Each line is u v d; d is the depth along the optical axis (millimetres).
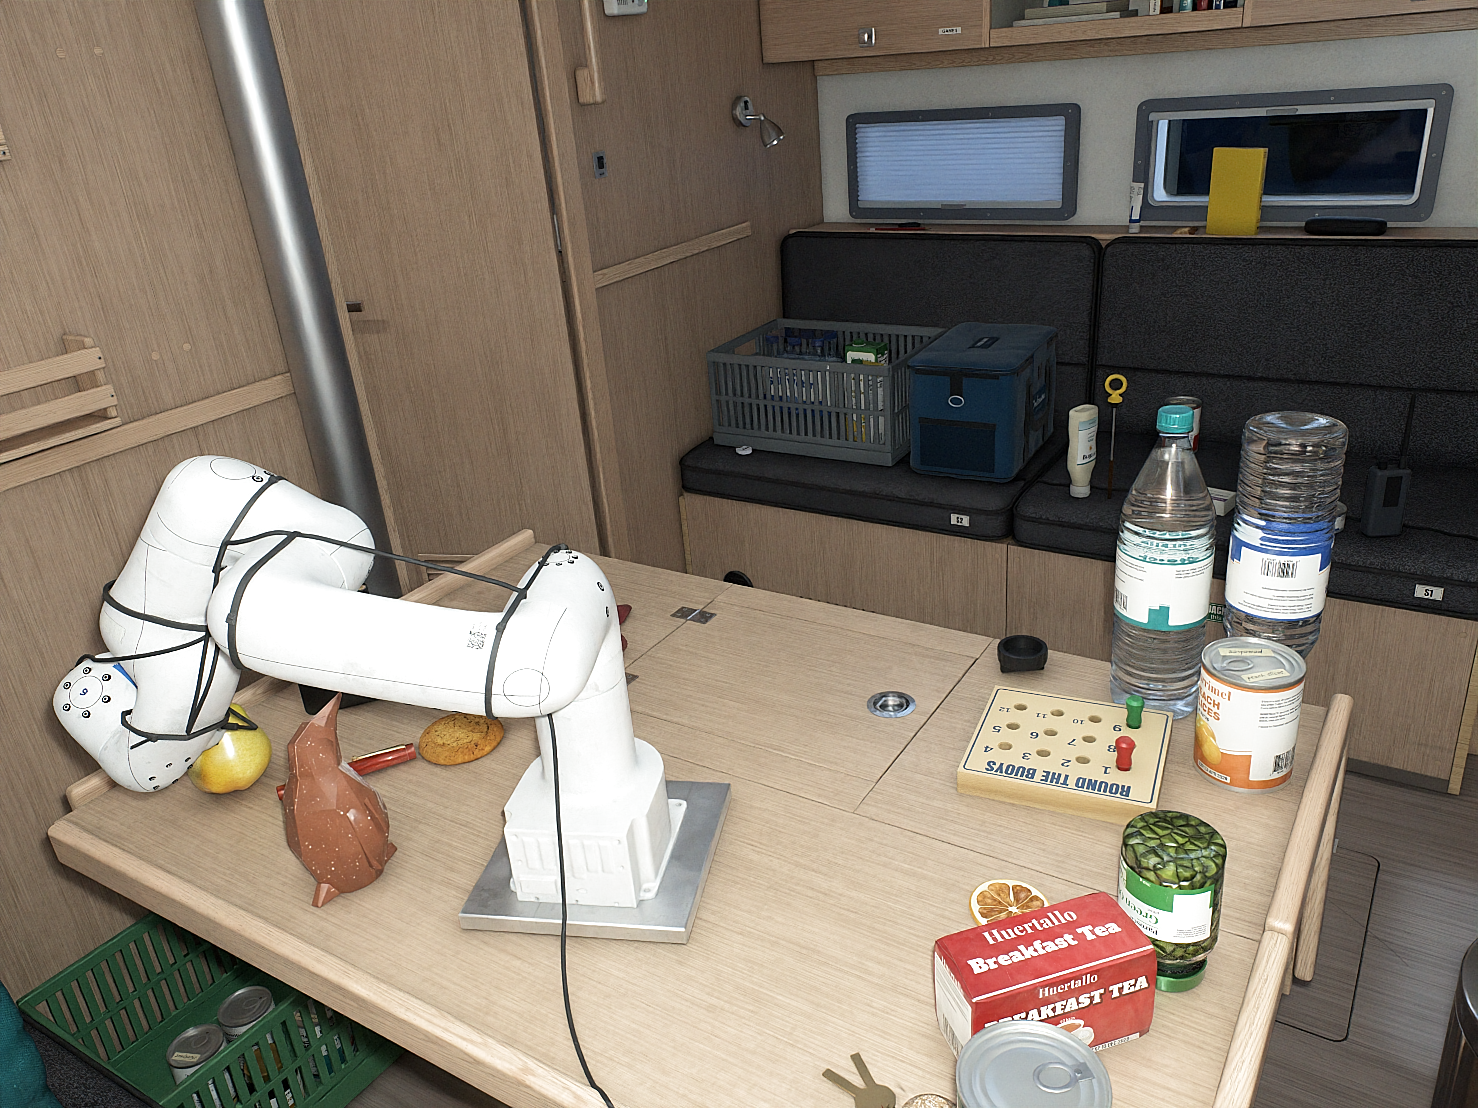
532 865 944
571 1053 838
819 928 931
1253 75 2559
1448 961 1771
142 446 1678
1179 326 2572
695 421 2867
